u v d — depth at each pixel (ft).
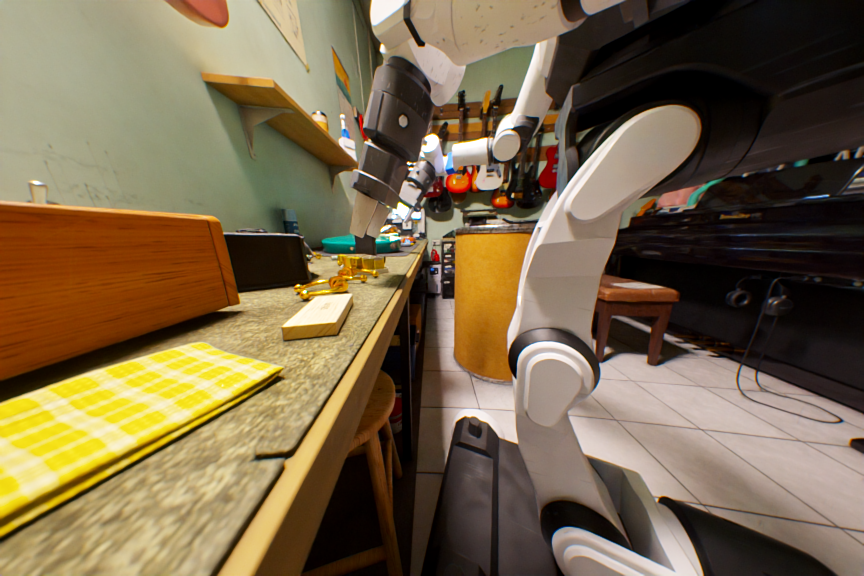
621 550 1.539
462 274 4.604
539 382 1.416
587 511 1.641
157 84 2.175
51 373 0.541
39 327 0.502
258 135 3.149
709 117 1.105
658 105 1.120
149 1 2.214
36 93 1.624
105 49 1.917
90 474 0.309
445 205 10.416
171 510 0.273
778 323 5.105
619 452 3.400
